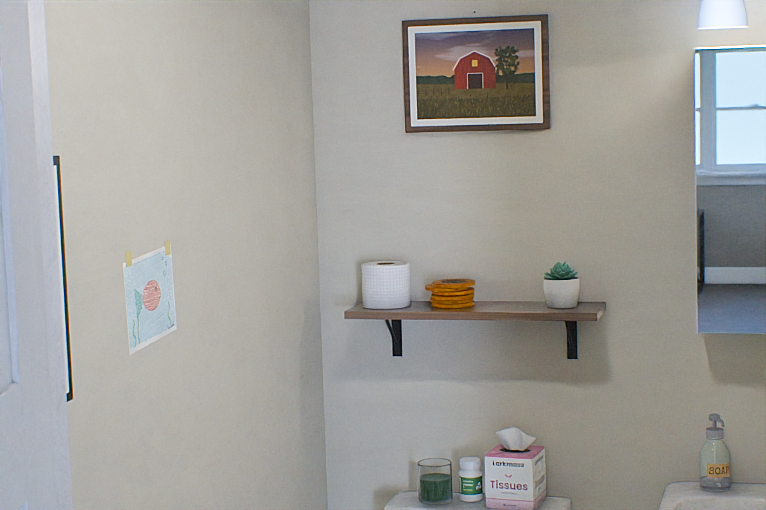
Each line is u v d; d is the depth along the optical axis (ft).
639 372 11.379
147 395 8.723
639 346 11.356
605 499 11.560
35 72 5.376
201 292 9.535
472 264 11.615
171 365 9.065
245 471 10.303
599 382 11.467
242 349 10.252
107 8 8.225
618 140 11.219
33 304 5.065
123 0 8.424
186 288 9.296
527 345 11.577
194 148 9.429
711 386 11.252
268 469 10.761
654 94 11.112
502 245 11.537
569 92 11.271
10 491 4.736
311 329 11.748
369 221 11.788
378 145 11.698
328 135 11.793
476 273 11.615
